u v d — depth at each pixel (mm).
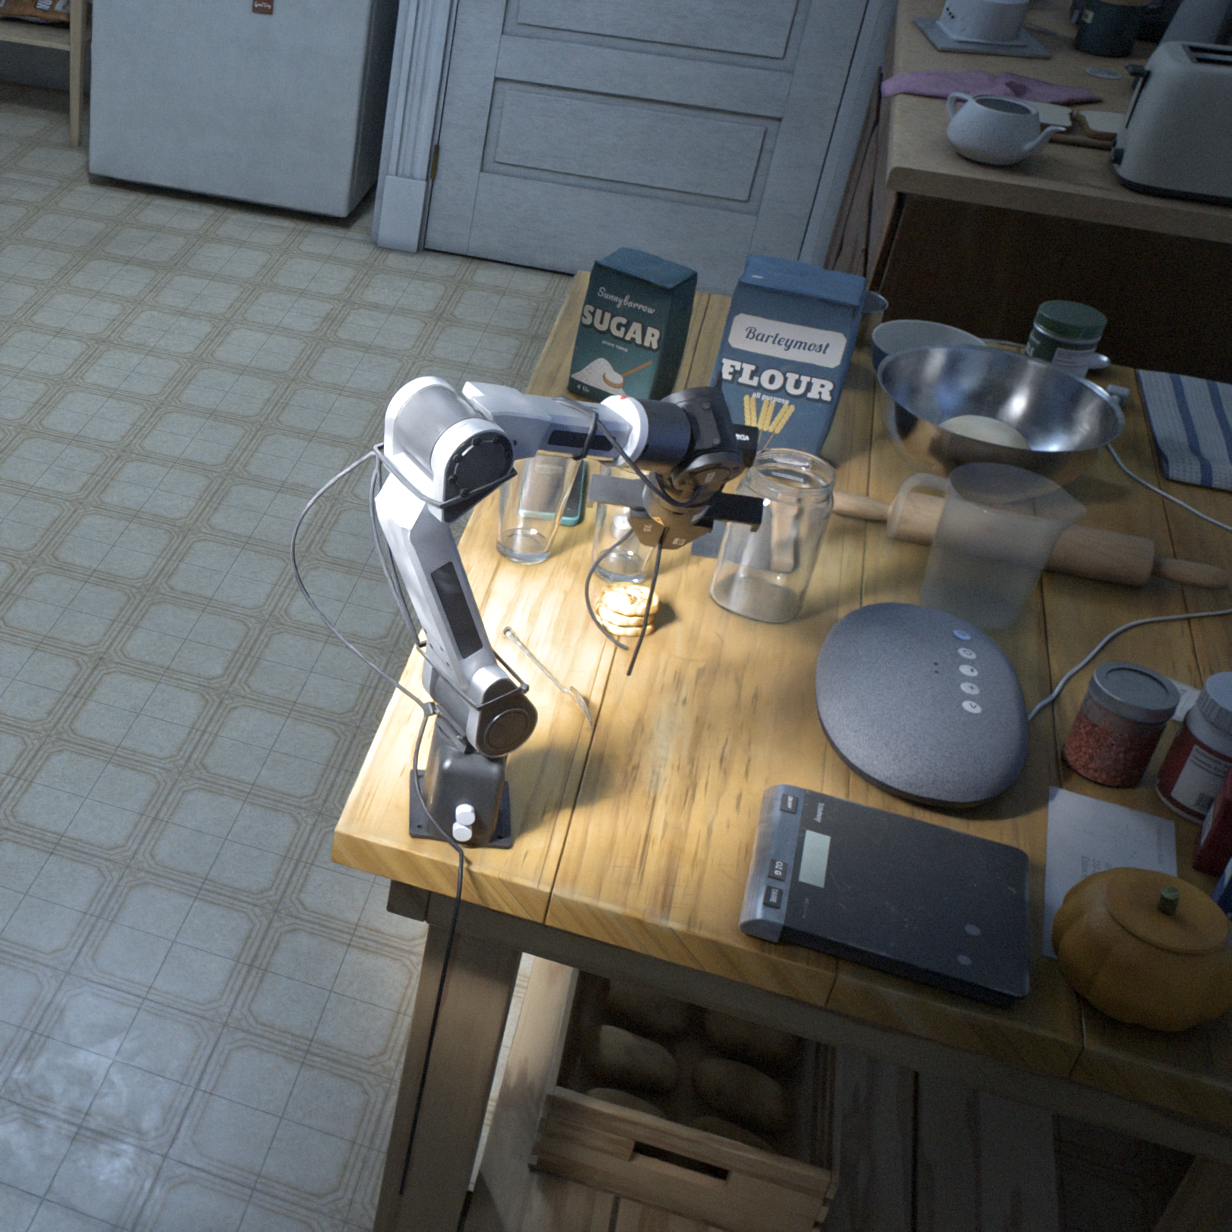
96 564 3296
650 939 1470
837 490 2065
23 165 5050
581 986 2154
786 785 1571
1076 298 2605
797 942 1433
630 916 1466
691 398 1420
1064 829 1567
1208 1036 1369
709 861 1523
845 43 3938
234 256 4532
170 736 2870
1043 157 2657
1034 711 1706
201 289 4354
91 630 3116
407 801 1580
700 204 4258
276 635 3116
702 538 1965
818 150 4078
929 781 1551
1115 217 2528
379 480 1401
